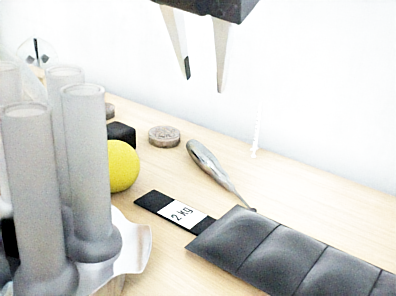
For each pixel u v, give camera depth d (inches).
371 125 23.24
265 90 26.68
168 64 31.06
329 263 16.40
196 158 24.14
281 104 26.30
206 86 29.53
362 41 22.07
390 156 23.16
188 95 30.85
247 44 26.39
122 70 34.40
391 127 22.61
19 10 40.71
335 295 14.83
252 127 28.25
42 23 39.09
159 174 23.71
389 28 21.07
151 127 29.50
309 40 23.83
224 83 17.37
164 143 26.49
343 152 24.80
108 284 14.18
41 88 28.00
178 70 30.65
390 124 22.59
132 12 31.57
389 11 20.82
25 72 26.62
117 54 34.14
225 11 12.90
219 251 16.88
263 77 26.46
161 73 31.80
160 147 26.63
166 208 20.38
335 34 22.82
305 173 24.83
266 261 16.20
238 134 29.18
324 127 25.02
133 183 22.68
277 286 15.50
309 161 26.41
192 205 21.13
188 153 26.25
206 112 30.32
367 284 15.76
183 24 16.19
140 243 15.34
